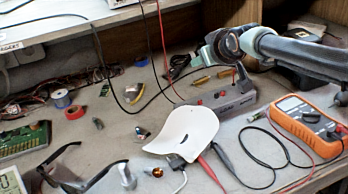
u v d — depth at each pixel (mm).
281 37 385
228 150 683
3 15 749
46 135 789
